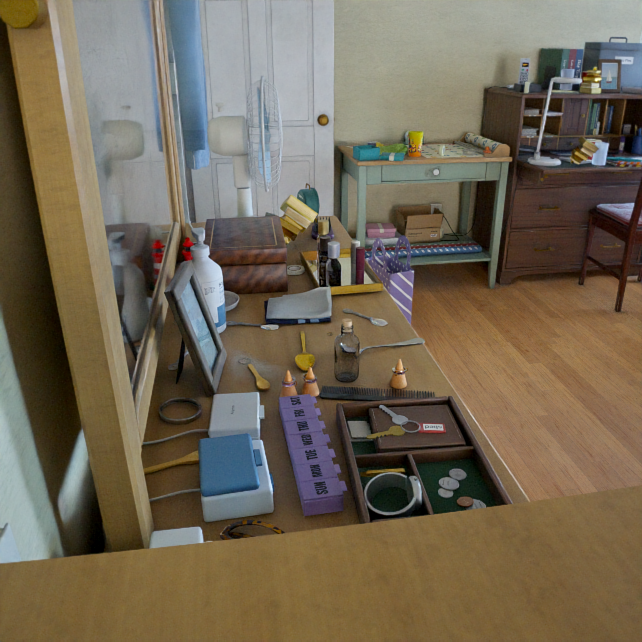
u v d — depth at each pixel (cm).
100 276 50.2
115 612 10.4
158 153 113.1
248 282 127.7
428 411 83.0
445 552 11.7
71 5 47.9
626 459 204.9
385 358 102.3
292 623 10.2
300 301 122.8
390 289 282.2
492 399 241.2
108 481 57.6
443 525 12.4
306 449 75.7
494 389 248.1
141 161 89.6
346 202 362.7
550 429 221.9
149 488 72.6
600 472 198.9
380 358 102.4
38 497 55.4
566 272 373.7
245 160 159.6
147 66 103.9
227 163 331.9
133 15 89.7
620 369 262.1
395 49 338.6
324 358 102.5
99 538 76.4
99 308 50.5
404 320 116.2
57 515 60.5
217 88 314.5
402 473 73.3
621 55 333.0
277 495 71.4
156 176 107.6
